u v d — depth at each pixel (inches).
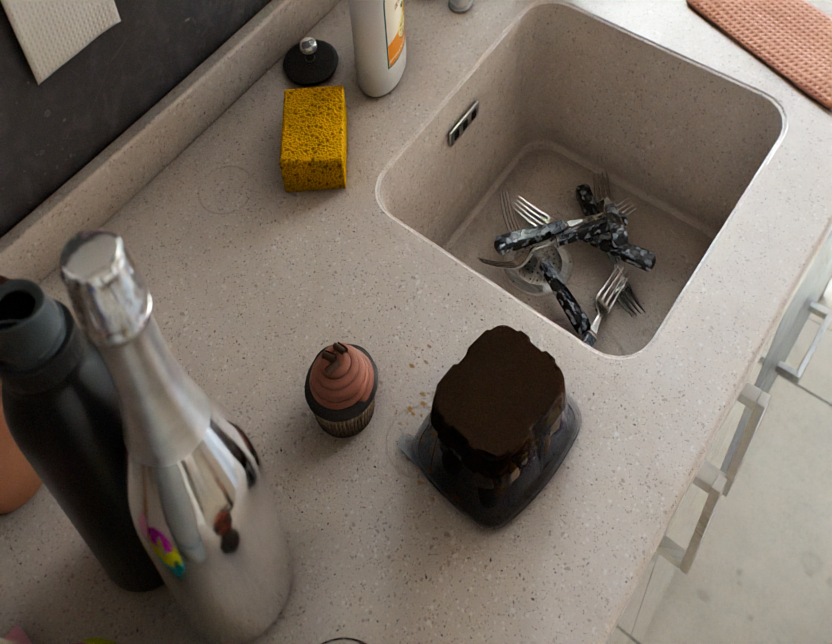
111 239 16.03
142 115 34.56
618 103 40.70
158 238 33.67
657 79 38.66
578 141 43.53
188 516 20.12
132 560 24.68
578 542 26.31
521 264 39.09
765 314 30.27
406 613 25.46
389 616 25.45
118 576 25.43
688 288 31.03
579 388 29.12
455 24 39.44
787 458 66.98
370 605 25.65
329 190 34.53
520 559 26.13
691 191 40.68
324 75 37.69
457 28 39.29
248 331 31.11
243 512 21.19
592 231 39.57
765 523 64.38
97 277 15.64
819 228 32.10
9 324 18.73
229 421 20.89
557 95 42.79
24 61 29.55
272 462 28.30
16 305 19.88
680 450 27.74
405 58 37.78
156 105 34.63
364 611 25.56
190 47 35.22
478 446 25.35
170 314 31.71
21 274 31.91
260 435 28.85
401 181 36.17
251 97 37.63
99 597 26.29
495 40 38.69
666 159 40.62
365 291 31.77
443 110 36.87
